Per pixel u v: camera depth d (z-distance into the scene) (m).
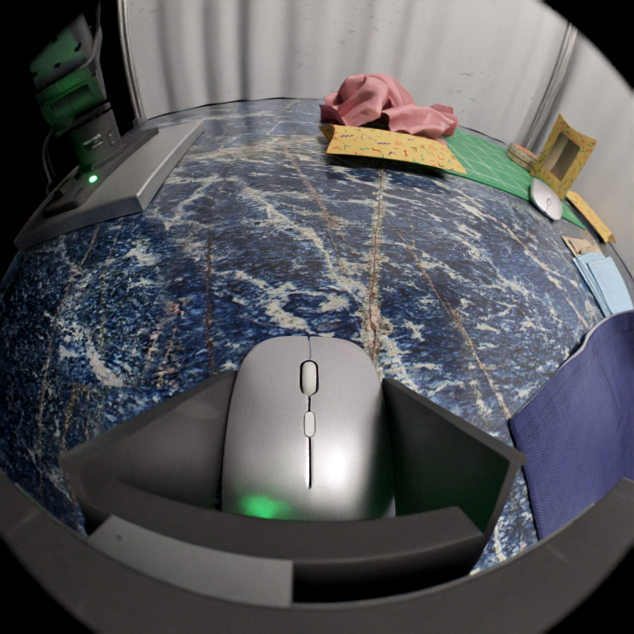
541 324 0.135
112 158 0.172
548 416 0.098
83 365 0.097
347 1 0.201
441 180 0.223
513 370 0.115
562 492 0.073
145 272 0.131
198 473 0.054
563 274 0.172
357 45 0.294
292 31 0.262
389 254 0.151
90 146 0.143
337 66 0.342
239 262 0.139
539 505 0.072
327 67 0.341
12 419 0.066
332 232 0.157
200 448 0.057
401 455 0.069
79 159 0.147
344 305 0.129
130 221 0.157
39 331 0.101
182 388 0.100
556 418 0.097
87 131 0.128
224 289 0.128
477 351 0.120
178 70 0.285
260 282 0.132
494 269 0.157
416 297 0.135
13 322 0.099
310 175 0.197
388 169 0.219
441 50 0.278
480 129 0.457
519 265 0.165
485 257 0.162
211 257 0.140
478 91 0.351
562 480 0.077
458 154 0.284
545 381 0.112
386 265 0.146
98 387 0.093
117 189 0.155
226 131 0.263
